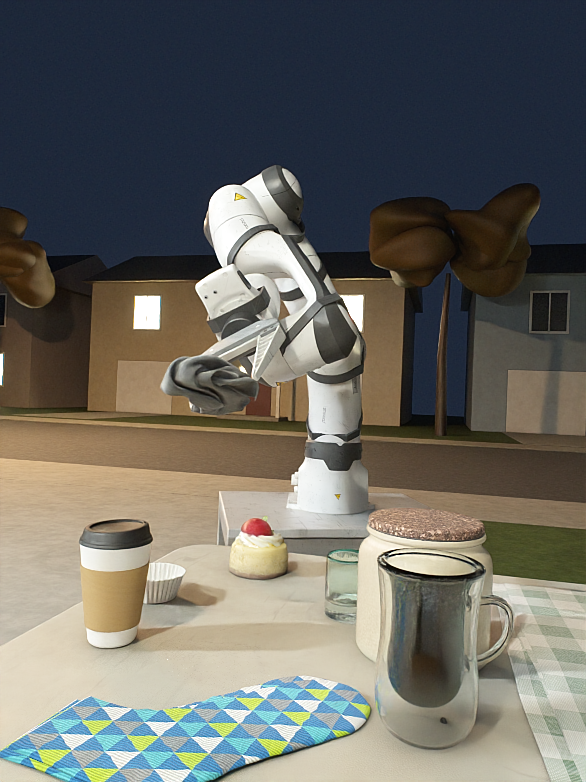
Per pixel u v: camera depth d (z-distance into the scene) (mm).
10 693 451
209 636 571
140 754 373
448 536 510
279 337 721
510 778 373
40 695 450
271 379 934
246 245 1008
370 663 527
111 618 529
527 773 379
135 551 534
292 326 908
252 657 530
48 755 368
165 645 547
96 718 411
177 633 575
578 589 765
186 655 528
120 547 524
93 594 528
